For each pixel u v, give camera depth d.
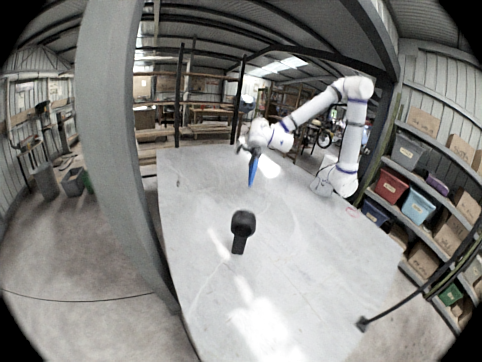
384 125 1.599
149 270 0.478
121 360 0.353
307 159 4.054
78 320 0.416
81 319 0.441
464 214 0.443
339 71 3.579
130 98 0.429
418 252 0.993
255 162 0.653
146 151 3.040
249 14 1.628
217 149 1.613
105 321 0.550
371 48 1.113
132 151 0.483
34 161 1.196
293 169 1.462
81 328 0.379
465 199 0.445
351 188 0.866
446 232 0.663
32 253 0.512
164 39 2.766
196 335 0.317
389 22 0.605
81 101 0.164
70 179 1.443
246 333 0.345
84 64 0.131
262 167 1.387
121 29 0.168
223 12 1.650
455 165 0.686
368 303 0.404
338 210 0.980
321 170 1.101
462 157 0.467
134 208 0.398
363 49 1.293
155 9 0.991
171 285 0.799
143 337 0.584
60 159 2.163
